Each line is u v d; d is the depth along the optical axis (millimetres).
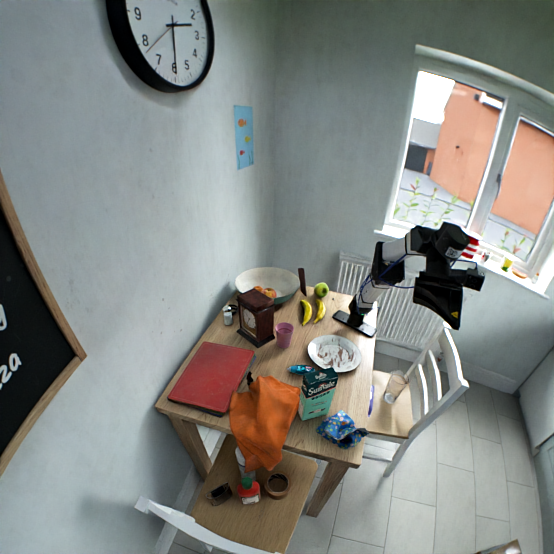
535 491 1411
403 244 606
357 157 1090
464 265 1350
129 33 184
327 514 1407
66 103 225
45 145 250
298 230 1563
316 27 513
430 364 1124
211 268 1039
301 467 1079
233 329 1104
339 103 862
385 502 1438
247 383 927
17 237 288
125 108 344
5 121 156
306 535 1343
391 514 1397
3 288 307
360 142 1015
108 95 285
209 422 845
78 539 647
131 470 874
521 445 1630
